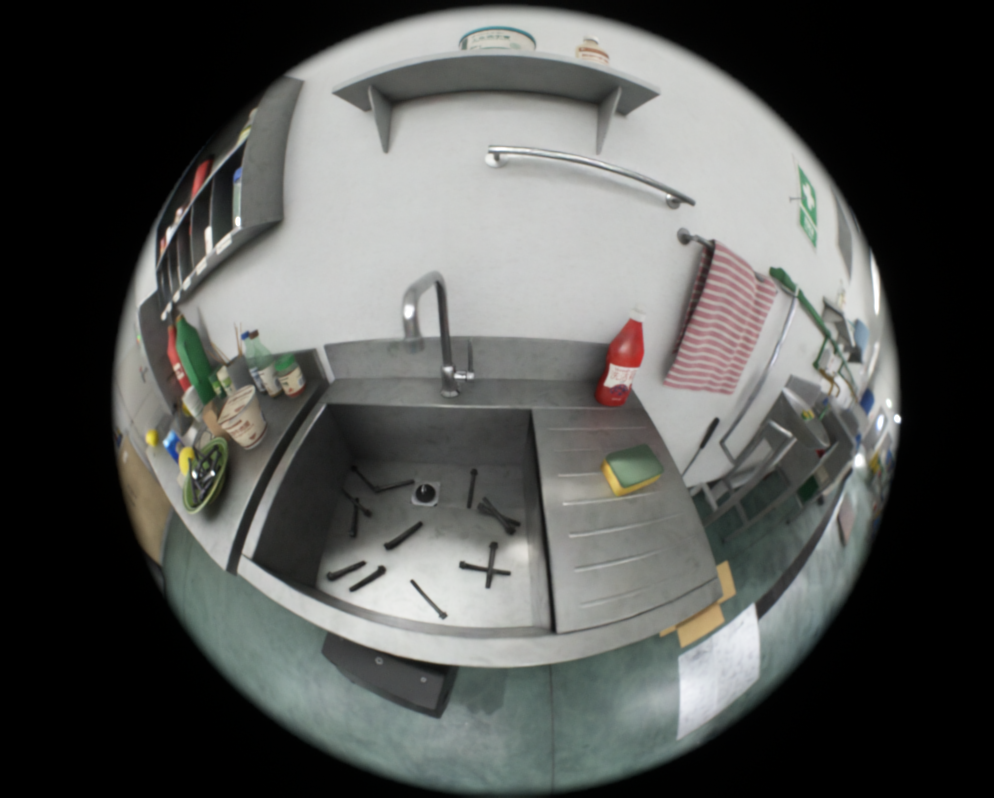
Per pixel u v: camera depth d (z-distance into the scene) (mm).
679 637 461
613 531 280
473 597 349
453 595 348
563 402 492
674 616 165
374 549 396
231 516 189
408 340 239
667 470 358
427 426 504
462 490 539
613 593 211
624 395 467
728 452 673
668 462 371
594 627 180
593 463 374
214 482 207
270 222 217
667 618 166
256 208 157
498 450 561
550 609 219
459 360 510
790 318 336
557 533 283
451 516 484
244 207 125
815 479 786
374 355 489
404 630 167
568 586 225
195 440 264
